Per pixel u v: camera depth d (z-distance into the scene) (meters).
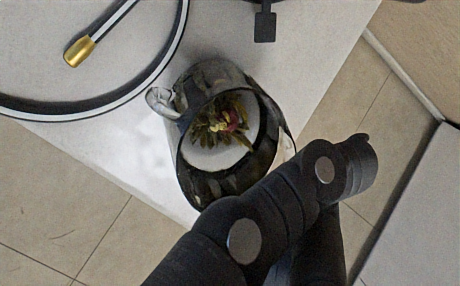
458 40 1.029
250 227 0.139
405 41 1.341
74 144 0.414
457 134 1.676
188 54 0.460
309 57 0.533
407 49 1.394
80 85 0.413
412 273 1.473
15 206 1.135
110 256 1.262
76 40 0.408
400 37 1.346
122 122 0.434
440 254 1.439
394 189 1.783
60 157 1.177
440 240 1.469
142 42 0.437
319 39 0.538
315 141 0.173
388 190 1.767
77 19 0.407
